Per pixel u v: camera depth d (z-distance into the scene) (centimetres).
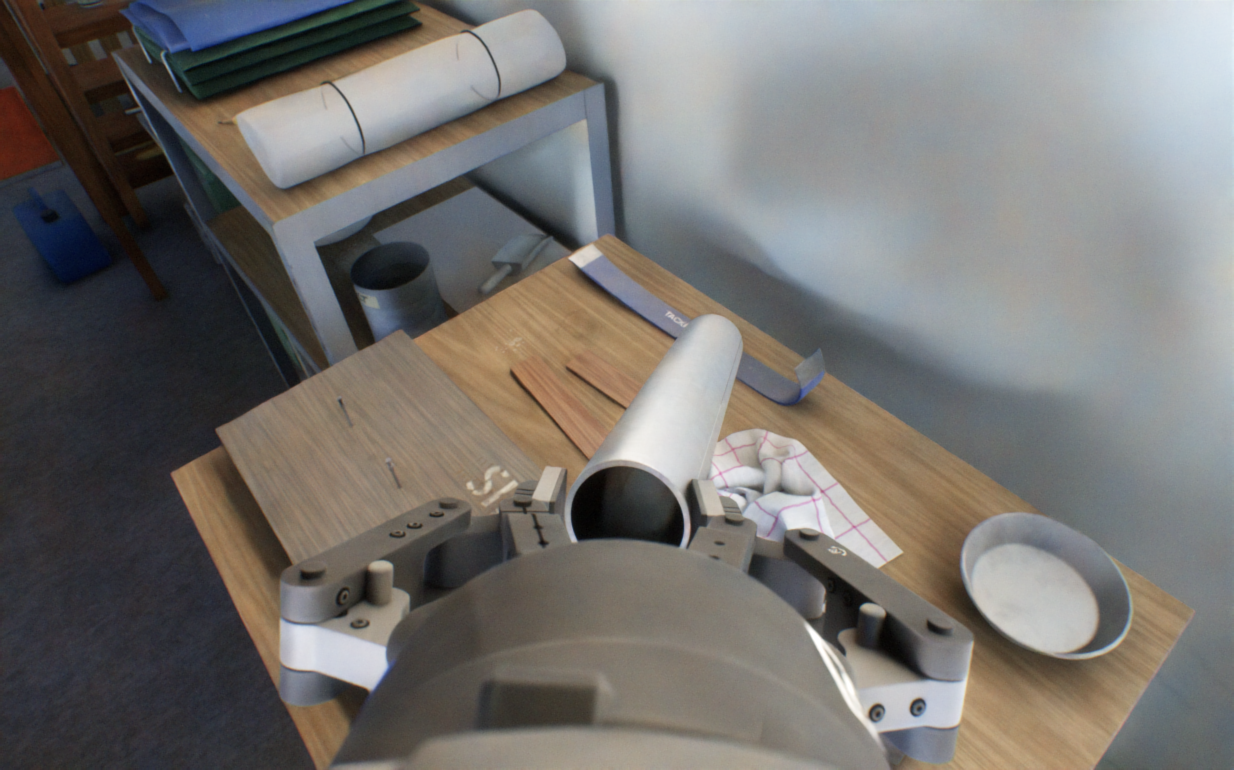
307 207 90.0
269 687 142.7
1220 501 70.4
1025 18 63.1
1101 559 62.5
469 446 76.1
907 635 13.9
